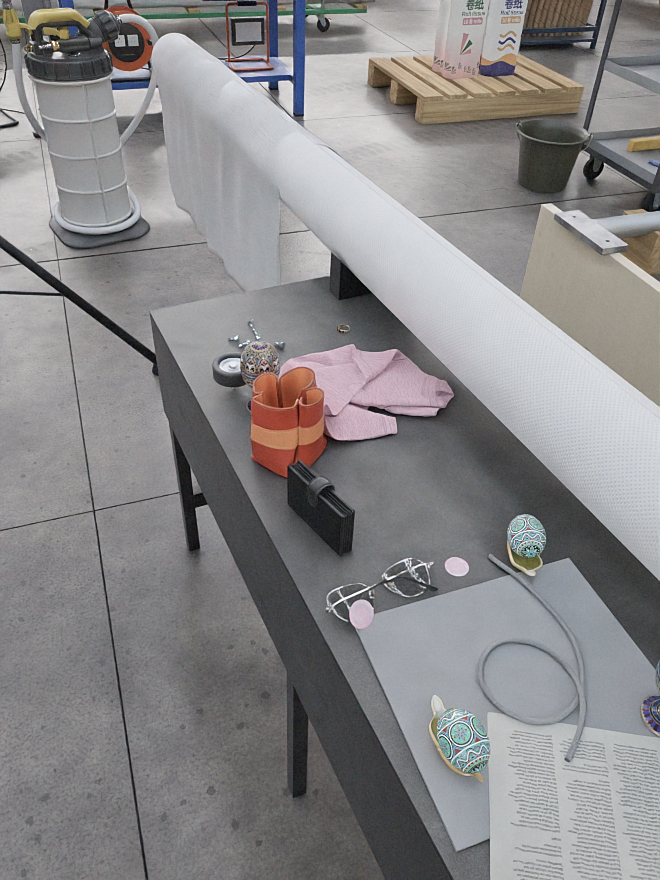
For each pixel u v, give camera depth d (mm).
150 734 1278
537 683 716
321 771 1241
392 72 4119
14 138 3480
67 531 1625
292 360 1078
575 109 4138
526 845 603
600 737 675
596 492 787
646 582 822
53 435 1868
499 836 606
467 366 956
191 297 2421
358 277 1208
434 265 1041
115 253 2643
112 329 1950
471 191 3213
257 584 988
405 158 3491
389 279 1095
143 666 1378
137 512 1677
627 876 590
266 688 1354
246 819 1177
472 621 768
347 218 1198
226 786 1216
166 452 1837
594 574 827
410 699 697
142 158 3351
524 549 807
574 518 893
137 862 1123
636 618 784
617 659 740
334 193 1245
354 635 753
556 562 834
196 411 1066
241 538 1006
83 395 1999
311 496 820
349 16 5896
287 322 1209
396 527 870
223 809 1188
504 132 3844
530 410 861
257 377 912
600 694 710
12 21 2254
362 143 3626
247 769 1239
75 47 2316
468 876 585
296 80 3779
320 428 913
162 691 1341
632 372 1407
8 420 1906
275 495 902
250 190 1564
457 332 969
